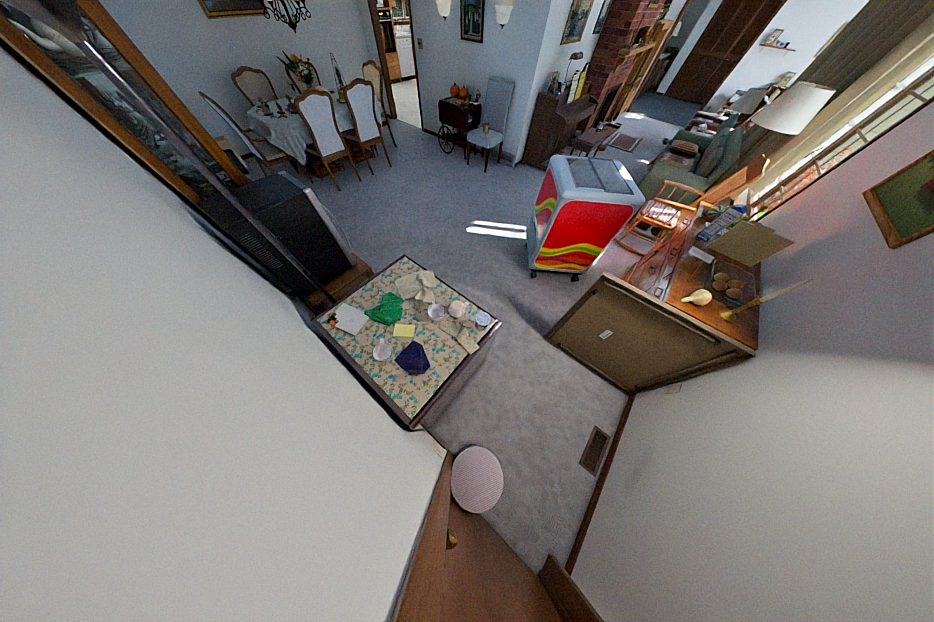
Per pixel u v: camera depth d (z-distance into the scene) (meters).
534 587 0.981
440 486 0.612
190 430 0.193
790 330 0.975
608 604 0.905
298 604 0.152
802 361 0.859
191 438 0.188
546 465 1.456
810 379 0.800
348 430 0.471
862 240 0.937
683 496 0.927
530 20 2.381
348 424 0.499
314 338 1.022
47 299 0.180
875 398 0.632
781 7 3.523
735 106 3.022
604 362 1.693
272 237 0.934
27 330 0.151
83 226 0.300
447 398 1.237
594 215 1.632
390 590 0.222
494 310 2.104
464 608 0.489
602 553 1.077
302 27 3.185
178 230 0.669
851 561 0.505
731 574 0.663
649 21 3.493
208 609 0.117
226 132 3.224
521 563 1.135
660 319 1.224
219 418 0.229
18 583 0.082
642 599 0.817
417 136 4.238
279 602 0.144
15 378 0.127
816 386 0.772
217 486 0.173
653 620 0.750
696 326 1.127
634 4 2.910
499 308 2.119
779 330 1.019
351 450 0.407
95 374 0.166
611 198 1.505
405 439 0.816
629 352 1.490
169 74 2.585
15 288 0.166
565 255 2.027
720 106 4.625
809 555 0.563
